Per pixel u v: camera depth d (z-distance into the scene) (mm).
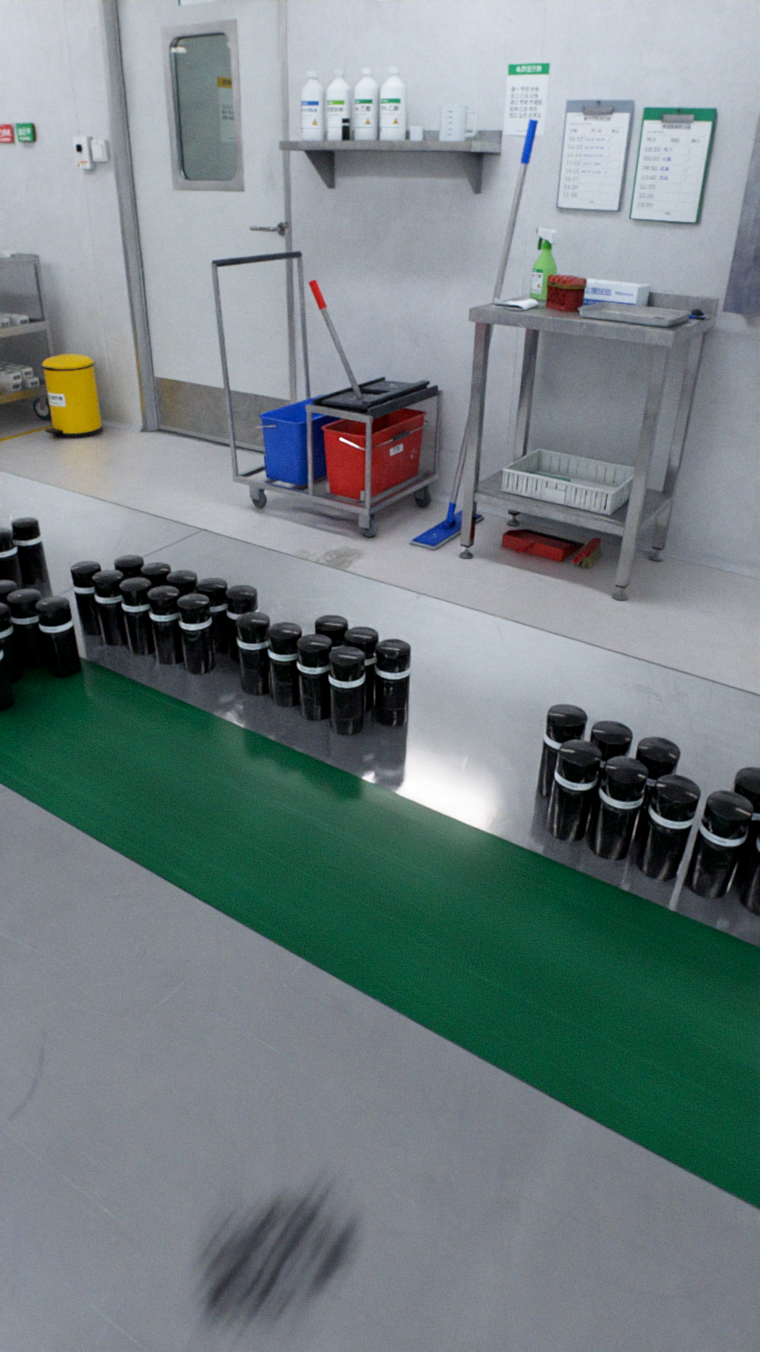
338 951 517
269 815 624
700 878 555
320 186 3271
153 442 4245
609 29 2509
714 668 2422
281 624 732
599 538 3092
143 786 649
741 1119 425
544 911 548
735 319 2676
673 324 2410
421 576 2920
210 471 3860
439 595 2796
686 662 2449
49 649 766
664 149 2562
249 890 559
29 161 4052
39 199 4124
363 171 3148
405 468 3332
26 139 3971
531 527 3332
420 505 3497
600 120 2624
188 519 3344
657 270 2741
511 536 3122
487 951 519
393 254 3230
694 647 2526
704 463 2926
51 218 4135
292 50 3088
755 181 2311
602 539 3236
